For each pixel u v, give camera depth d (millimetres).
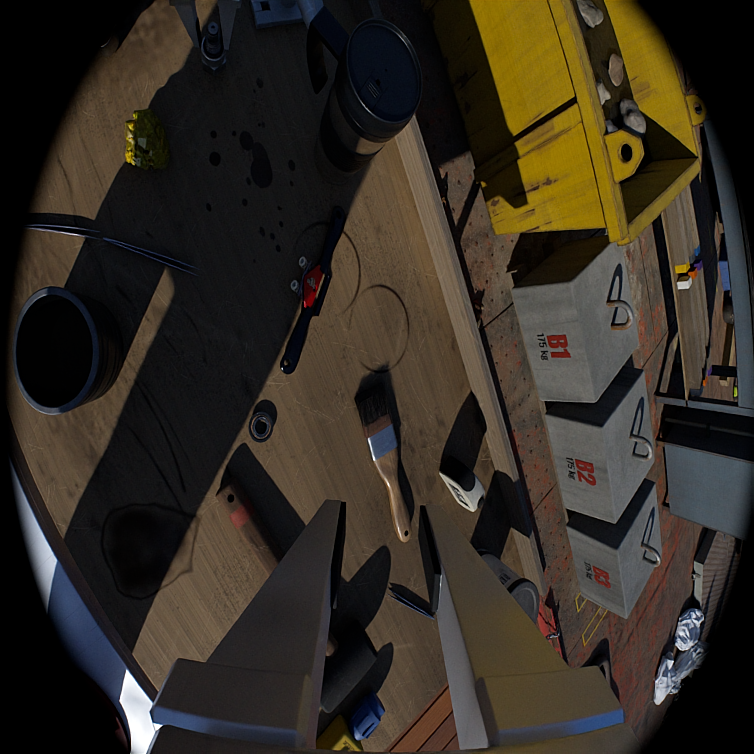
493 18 1100
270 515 490
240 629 68
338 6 487
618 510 1618
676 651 3269
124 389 400
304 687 55
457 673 73
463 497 579
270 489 488
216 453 454
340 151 408
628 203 1165
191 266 423
